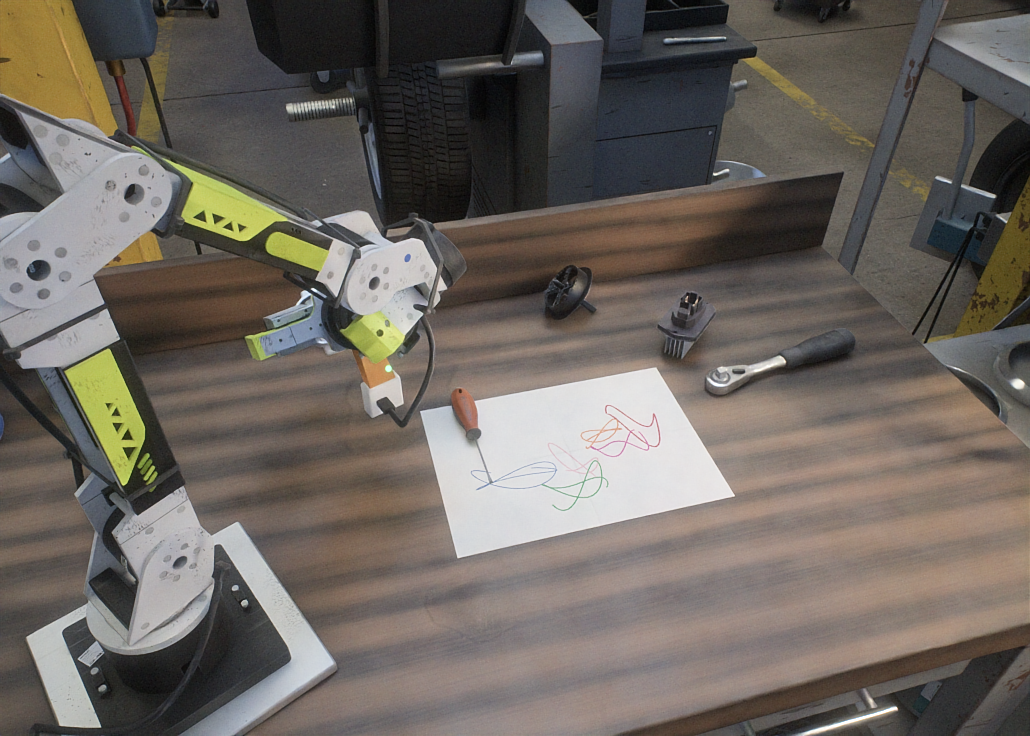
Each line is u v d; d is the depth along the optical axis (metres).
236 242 0.515
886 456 0.885
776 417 0.929
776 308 1.085
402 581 0.761
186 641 0.626
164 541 0.582
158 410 0.932
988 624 0.734
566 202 1.646
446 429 0.909
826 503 0.835
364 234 0.691
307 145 3.374
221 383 0.967
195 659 0.619
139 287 0.946
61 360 0.464
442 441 0.895
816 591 0.757
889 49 4.220
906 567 0.778
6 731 0.659
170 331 0.995
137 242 1.056
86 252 0.442
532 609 0.739
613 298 1.100
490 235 1.030
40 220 0.416
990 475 0.866
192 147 3.351
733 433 0.909
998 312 1.683
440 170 1.720
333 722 0.661
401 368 0.989
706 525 0.812
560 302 1.025
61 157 0.415
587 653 0.708
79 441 0.558
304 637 0.704
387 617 0.733
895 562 0.782
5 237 0.412
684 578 0.766
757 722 0.826
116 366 0.487
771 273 1.147
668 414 0.930
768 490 0.847
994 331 1.468
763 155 3.328
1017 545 0.799
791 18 4.579
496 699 0.676
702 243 1.136
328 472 0.862
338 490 0.843
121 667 0.629
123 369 0.494
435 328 1.049
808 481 0.857
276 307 1.014
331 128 3.497
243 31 4.378
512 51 1.407
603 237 1.082
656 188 1.987
